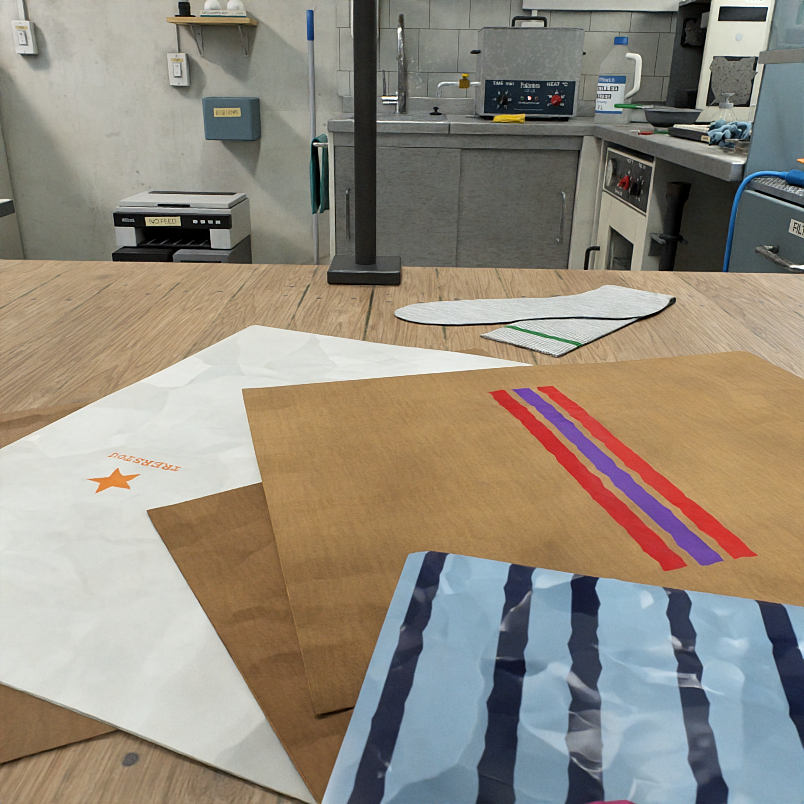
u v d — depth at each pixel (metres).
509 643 0.227
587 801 0.180
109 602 0.245
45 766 0.190
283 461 0.333
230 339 0.492
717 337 0.517
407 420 0.376
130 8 2.884
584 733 0.199
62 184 3.141
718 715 0.205
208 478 0.322
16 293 0.593
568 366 0.452
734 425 0.379
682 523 0.292
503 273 0.677
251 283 0.632
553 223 2.634
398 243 2.648
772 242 1.232
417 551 0.270
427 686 0.211
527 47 2.518
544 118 2.801
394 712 0.202
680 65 2.851
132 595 0.249
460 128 2.478
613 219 2.362
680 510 0.301
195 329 0.516
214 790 0.184
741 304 0.595
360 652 0.223
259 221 3.183
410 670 0.215
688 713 0.206
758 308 0.585
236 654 0.223
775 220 1.223
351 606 0.242
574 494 0.311
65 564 0.264
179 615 0.240
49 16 2.901
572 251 2.624
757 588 0.257
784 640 0.232
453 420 0.375
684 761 0.191
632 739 0.197
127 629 0.234
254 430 0.363
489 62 2.538
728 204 1.960
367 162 0.615
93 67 2.967
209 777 0.188
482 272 0.680
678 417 0.387
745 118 2.511
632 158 2.168
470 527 0.285
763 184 1.303
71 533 0.282
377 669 0.215
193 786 0.185
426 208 2.600
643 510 0.301
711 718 0.204
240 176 3.114
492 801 0.180
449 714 0.203
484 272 0.680
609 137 2.269
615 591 0.251
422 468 0.327
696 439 0.364
